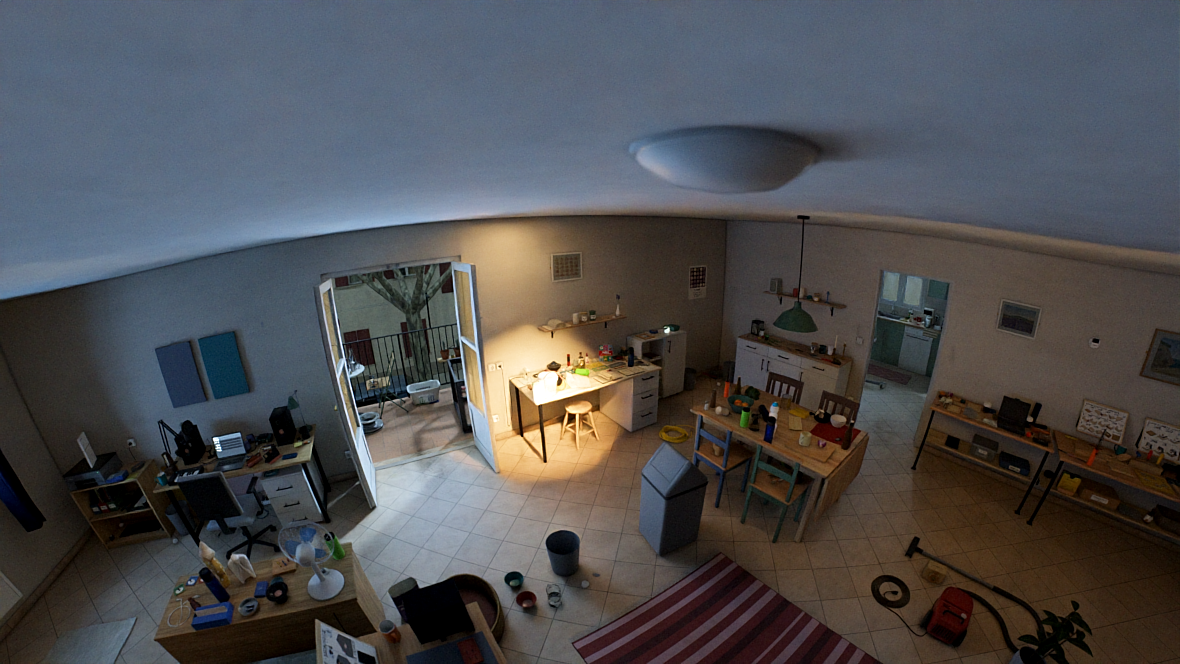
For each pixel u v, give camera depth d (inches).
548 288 166.14
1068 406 75.57
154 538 74.83
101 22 2.29
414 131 15.11
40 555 42.95
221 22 3.74
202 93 5.75
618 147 22.49
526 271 158.56
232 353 98.80
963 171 15.05
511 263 154.04
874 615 68.07
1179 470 41.01
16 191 5.05
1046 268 79.25
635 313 196.36
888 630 62.37
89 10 2.00
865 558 87.67
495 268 150.83
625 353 189.75
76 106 3.57
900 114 10.00
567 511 124.31
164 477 70.95
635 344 191.11
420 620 46.15
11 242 8.86
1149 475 44.90
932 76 6.52
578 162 27.99
